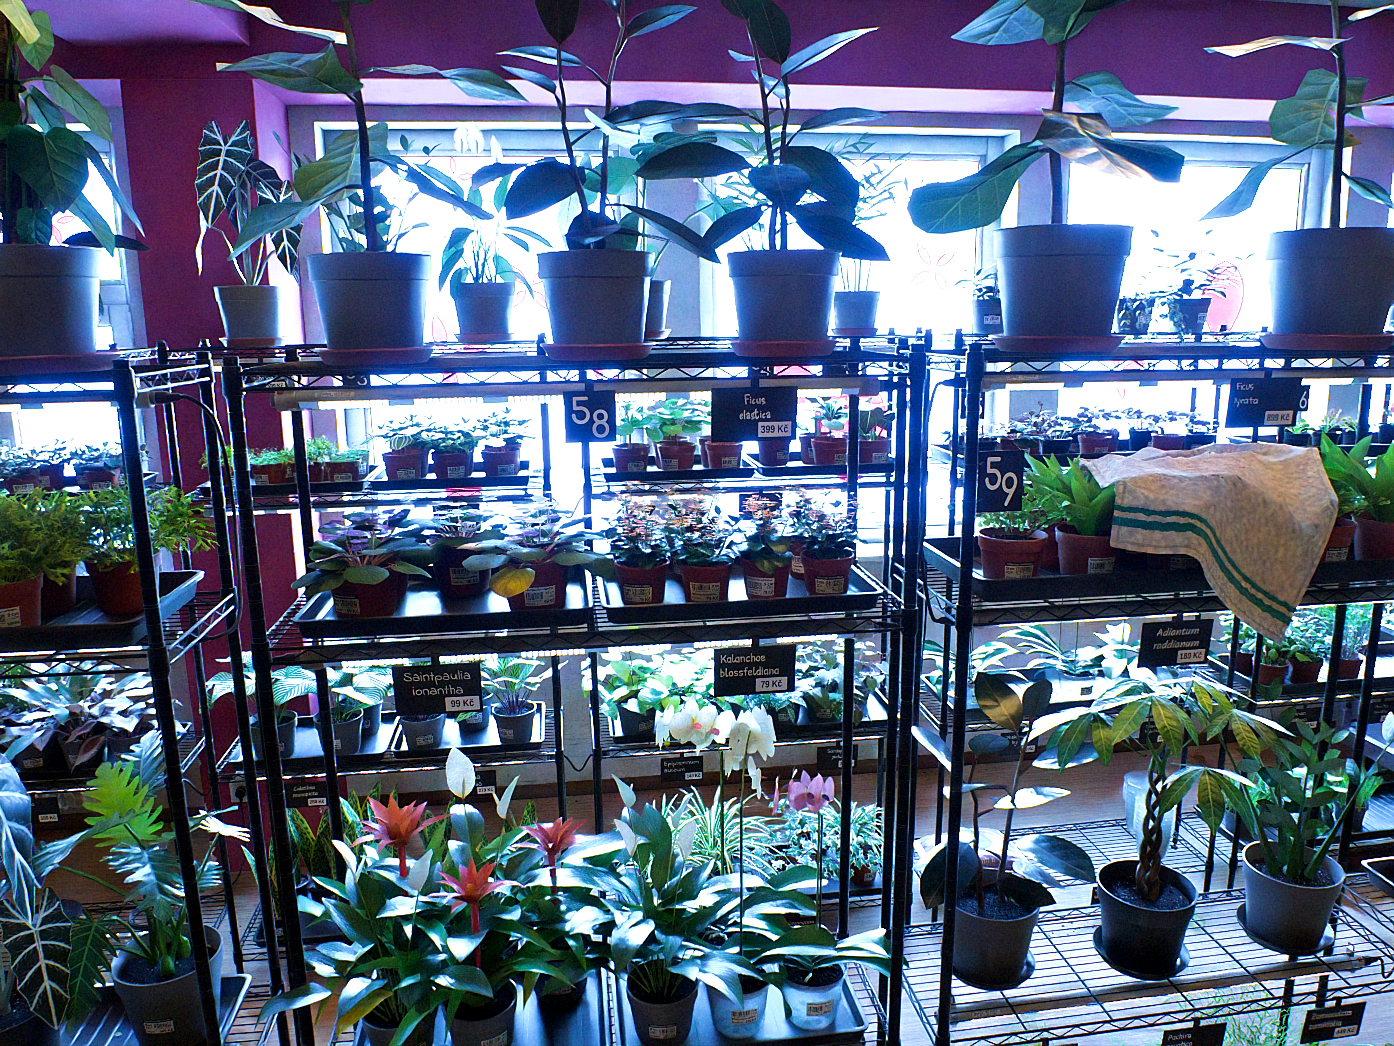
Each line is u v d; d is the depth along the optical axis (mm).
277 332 2561
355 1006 1418
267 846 3391
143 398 1433
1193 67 3296
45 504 1439
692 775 2819
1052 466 1683
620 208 3657
